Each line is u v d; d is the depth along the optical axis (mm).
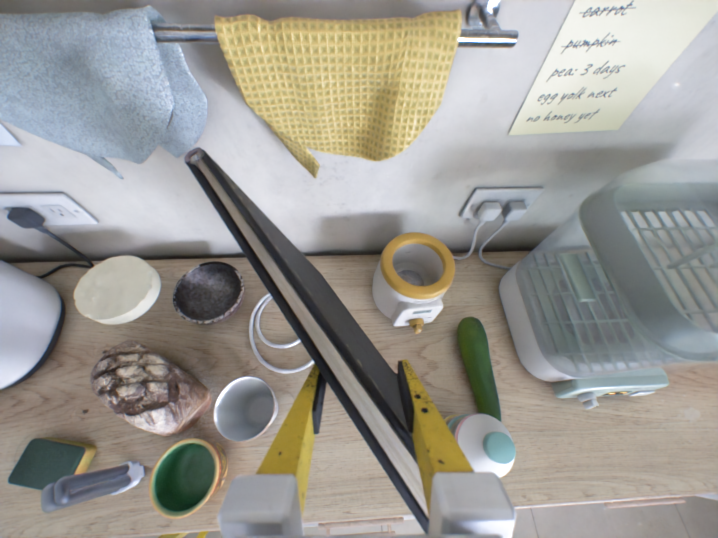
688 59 315
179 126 331
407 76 242
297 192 468
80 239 553
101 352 517
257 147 389
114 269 478
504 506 69
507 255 642
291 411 106
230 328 545
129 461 412
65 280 577
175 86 291
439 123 370
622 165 450
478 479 75
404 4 261
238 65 243
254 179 439
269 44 231
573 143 408
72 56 225
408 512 430
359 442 469
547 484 452
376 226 562
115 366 419
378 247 631
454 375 522
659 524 1122
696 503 1156
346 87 260
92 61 223
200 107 315
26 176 413
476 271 620
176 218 511
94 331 534
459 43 242
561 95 343
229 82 313
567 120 372
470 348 499
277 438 94
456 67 311
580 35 289
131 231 539
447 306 581
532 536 1091
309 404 109
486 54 301
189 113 319
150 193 454
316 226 552
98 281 465
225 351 526
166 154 391
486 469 344
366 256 627
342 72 247
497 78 323
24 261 613
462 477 76
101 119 276
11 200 443
